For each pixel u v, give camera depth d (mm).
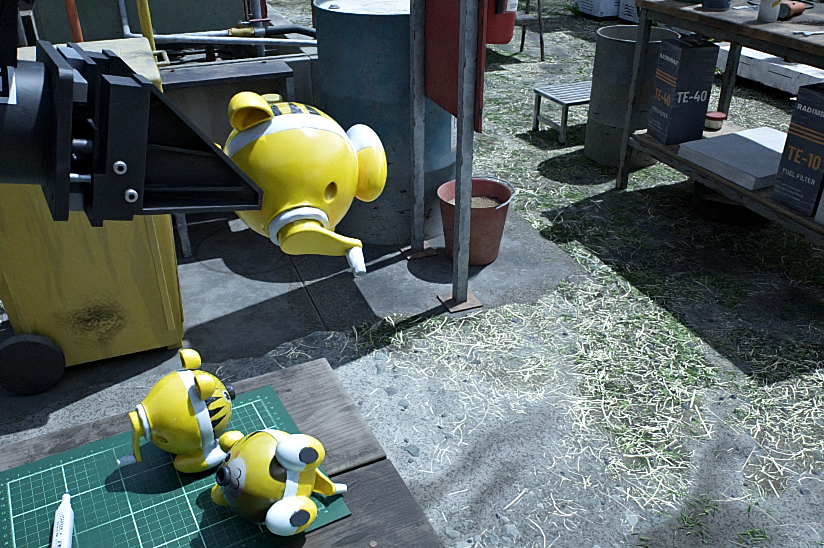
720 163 2792
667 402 2066
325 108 2783
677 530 1672
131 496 698
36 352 2031
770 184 2704
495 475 1825
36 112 343
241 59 3015
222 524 668
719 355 2260
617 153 3592
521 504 1742
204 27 3144
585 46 5974
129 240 2008
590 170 3601
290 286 2625
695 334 2360
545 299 2540
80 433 779
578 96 3871
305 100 3109
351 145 448
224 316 2455
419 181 2689
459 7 2152
